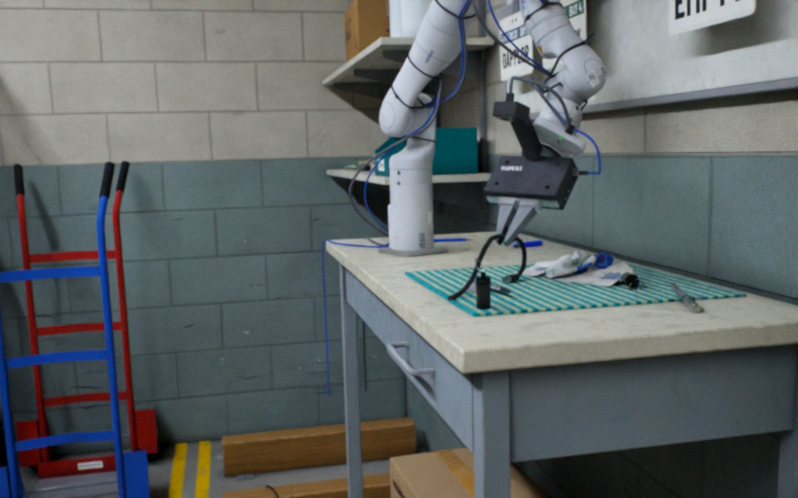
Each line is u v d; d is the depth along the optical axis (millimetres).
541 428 916
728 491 1227
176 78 3113
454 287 1218
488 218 2271
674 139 1317
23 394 3150
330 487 2523
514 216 1251
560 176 1212
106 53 3045
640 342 897
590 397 925
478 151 2325
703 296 1091
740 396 969
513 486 1746
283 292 3321
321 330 3379
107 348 2536
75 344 3167
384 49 2135
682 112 1290
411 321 1081
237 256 3259
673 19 1180
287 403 3390
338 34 3225
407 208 1628
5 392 2468
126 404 3243
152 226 3169
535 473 2024
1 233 3051
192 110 3142
